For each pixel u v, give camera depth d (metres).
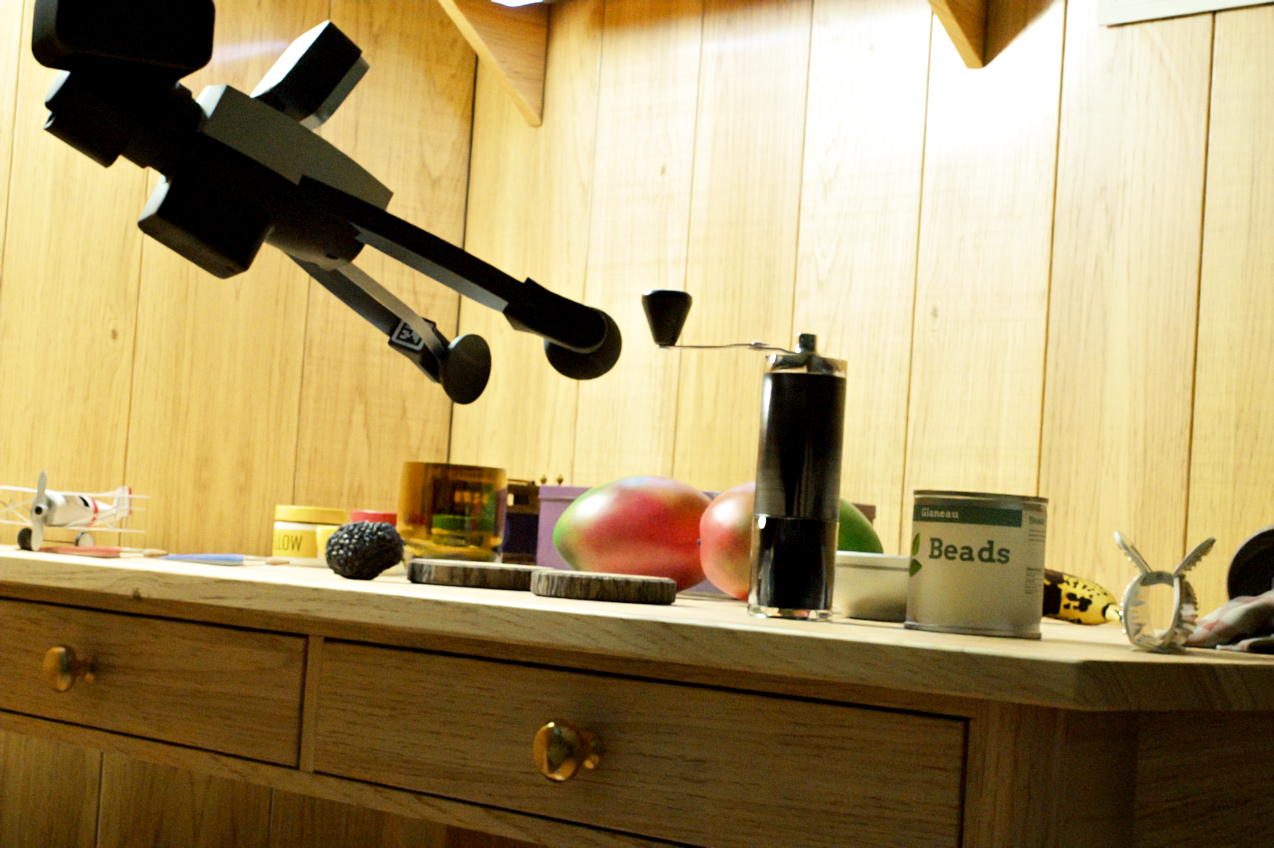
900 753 1.075
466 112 2.310
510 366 2.242
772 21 2.025
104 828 2.029
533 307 1.119
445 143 2.291
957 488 1.834
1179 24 1.719
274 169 1.103
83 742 1.601
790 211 1.990
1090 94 1.772
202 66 1.046
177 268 2.075
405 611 1.290
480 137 2.305
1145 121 1.733
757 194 2.020
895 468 1.882
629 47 2.156
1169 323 1.704
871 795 1.086
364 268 2.223
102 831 2.028
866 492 1.902
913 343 1.879
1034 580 1.205
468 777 1.297
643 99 2.136
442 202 2.289
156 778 2.066
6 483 1.959
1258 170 1.660
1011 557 1.195
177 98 1.094
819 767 1.110
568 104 2.212
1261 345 1.646
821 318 1.954
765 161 2.017
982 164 1.842
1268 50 1.662
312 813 2.187
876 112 1.928
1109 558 1.725
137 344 2.047
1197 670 1.016
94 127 1.082
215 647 1.490
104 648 1.587
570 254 2.192
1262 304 1.649
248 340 2.130
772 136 2.013
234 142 1.098
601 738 1.222
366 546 1.497
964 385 1.837
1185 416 1.687
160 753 1.530
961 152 1.859
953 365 1.847
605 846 1.216
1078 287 1.765
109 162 1.092
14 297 1.962
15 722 1.670
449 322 2.298
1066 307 1.772
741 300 2.024
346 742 1.381
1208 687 1.022
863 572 1.333
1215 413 1.669
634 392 2.113
